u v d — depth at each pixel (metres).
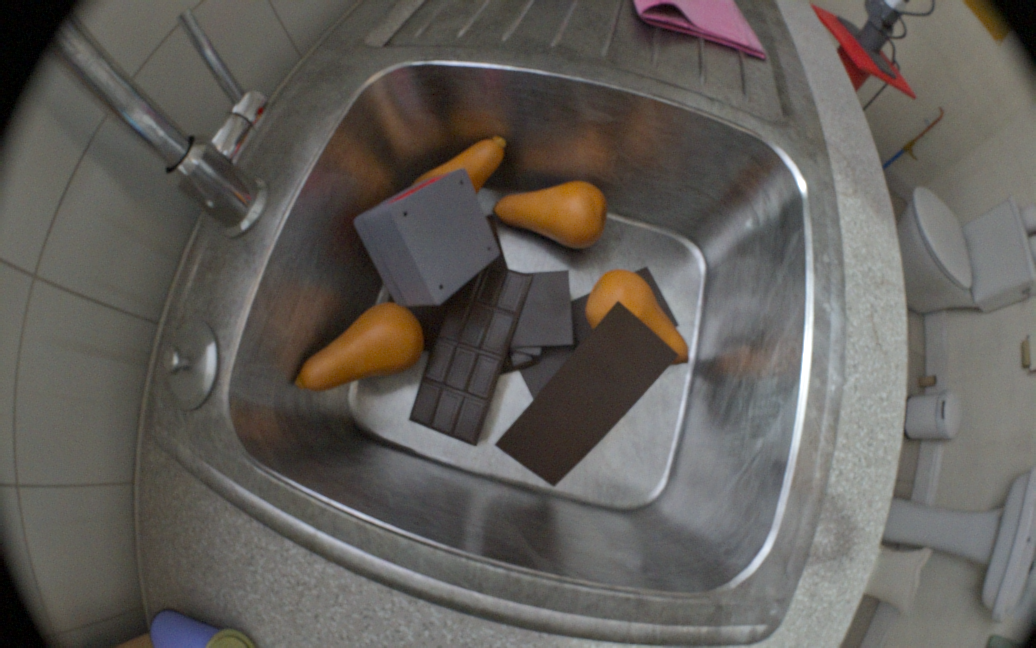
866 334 0.202
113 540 0.137
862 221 0.221
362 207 0.306
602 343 0.309
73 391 0.114
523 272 0.357
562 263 0.390
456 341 0.350
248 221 0.208
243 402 0.209
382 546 0.177
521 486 0.345
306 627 0.165
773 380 0.229
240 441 0.190
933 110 0.712
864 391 0.195
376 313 0.301
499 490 0.317
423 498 0.242
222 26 0.145
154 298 0.194
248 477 0.182
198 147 0.141
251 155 0.228
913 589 0.627
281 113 0.237
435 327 0.360
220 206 0.180
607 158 0.319
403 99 0.280
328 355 0.276
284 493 0.181
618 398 0.320
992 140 0.518
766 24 0.273
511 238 0.395
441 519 0.215
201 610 0.160
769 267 0.263
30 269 0.061
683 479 0.320
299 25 0.227
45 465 0.076
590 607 0.171
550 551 0.209
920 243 0.799
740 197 0.297
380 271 0.296
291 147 0.228
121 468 0.163
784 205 0.247
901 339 0.202
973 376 0.790
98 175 0.103
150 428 0.183
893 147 1.068
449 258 0.288
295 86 0.242
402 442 0.355
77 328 0.115
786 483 0.185
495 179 0.394
